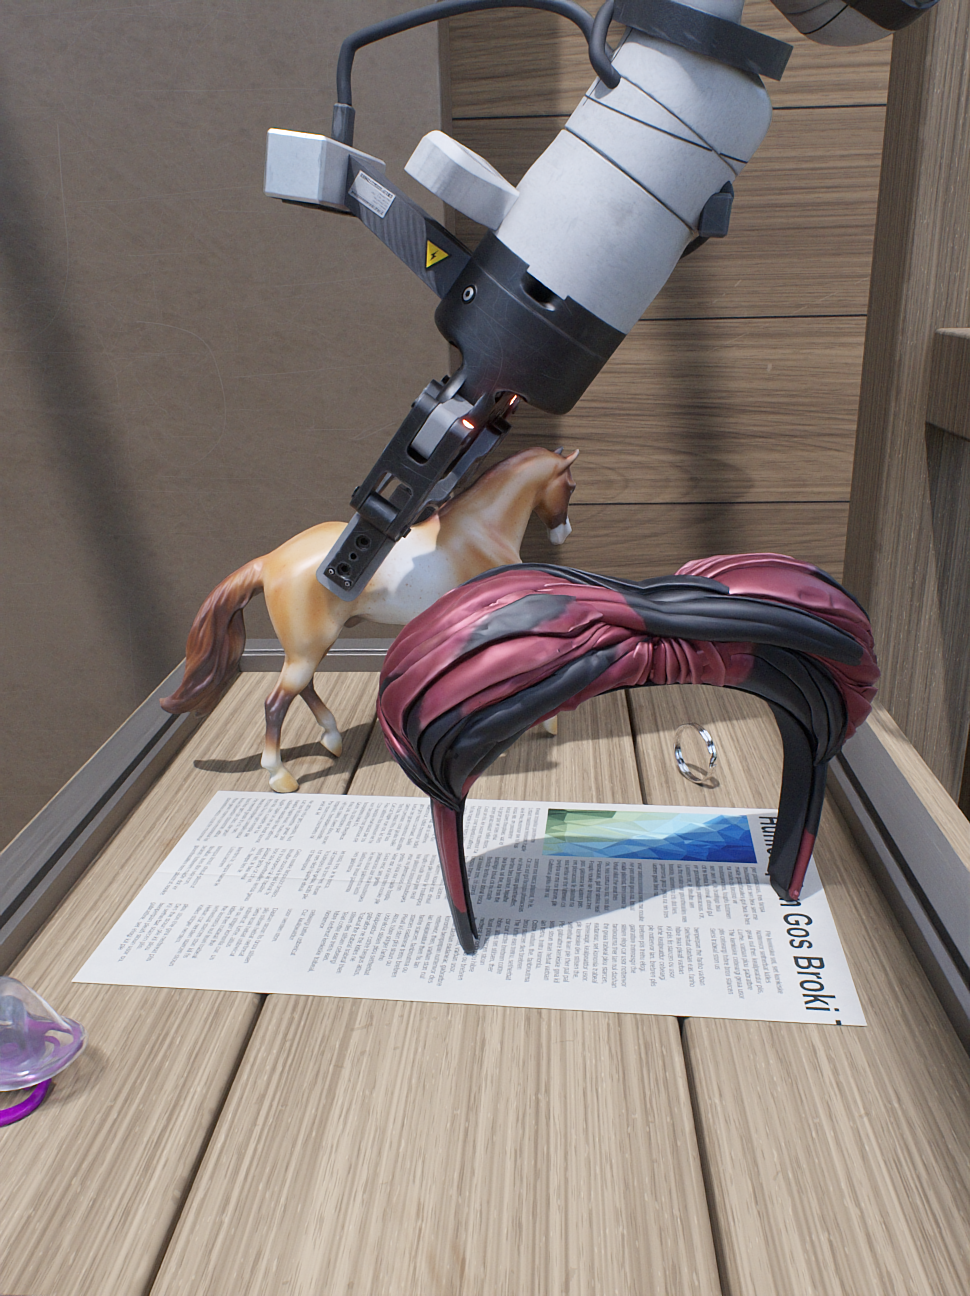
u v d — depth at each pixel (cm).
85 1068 35.0
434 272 46.7
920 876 42.6
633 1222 28.9
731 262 84.7
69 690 84.7
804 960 39.5
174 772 55.7
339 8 67.4
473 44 80.5
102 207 72.2
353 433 76.5
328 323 74.0
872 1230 28.5
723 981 38.4
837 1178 30.2
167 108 69.9
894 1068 34.2
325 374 75.2
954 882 42.1
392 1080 34.2
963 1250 27.9
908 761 55.0
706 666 37.1
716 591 37.0
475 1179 30.4
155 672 83.8
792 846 42.2
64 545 80.6
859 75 79.8
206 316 74.3
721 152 42.1
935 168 65.0
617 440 90.0
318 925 42.3
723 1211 29.2
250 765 56.3
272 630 82.0
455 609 35.8
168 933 42.0
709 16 39.2
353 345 74.4
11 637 83.4
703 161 42.1
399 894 44.3
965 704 76.7
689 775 53.7
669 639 36.8
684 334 86.8
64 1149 31.8
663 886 44.4
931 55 63.0
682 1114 32.6
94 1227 29.2
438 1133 32.1
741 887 44.2
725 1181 30.1
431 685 35.1
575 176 42.5
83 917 43.3
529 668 34.6
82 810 49.4
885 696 76.8
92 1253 28.4
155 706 61.2
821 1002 37.2
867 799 49.0
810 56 79.6
